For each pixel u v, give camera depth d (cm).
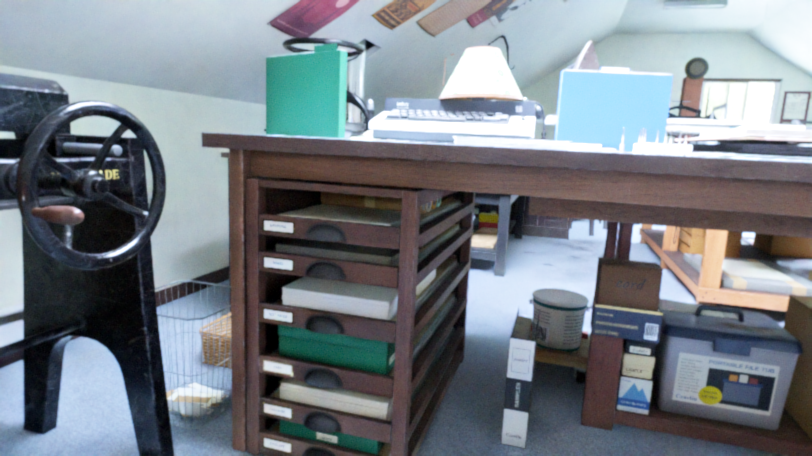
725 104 260.8
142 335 121.4
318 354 126.4
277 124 137.3
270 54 254.5
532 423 154.1
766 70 716.7
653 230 458.6
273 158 121.9
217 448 134.5
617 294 143.4
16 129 104.7
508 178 106.8
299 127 131.9
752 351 141.4
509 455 137.6
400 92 445.6
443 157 101.0
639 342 147.4
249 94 285.3
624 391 150.5
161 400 125.5
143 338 121.4
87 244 122.1
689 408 149.4
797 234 134.9
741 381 143.8
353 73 309.2
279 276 140.2
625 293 142.8
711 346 144.3
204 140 116.1
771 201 93.8
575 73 134.9
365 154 105.6
